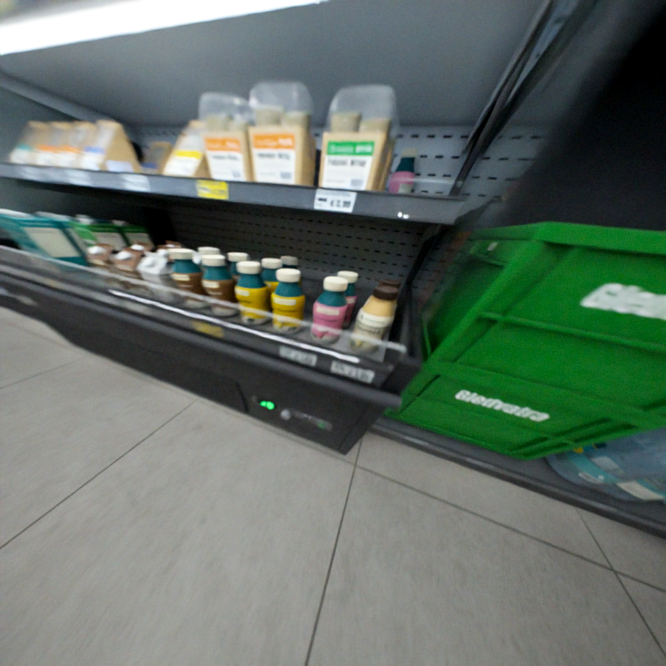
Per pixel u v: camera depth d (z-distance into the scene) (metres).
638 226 0.510
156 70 0.383
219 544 0.377
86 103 0.554
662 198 0.470
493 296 0.265
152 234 0.891
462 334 0.325
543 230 0.207
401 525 0.432
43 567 0.332
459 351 0.349
